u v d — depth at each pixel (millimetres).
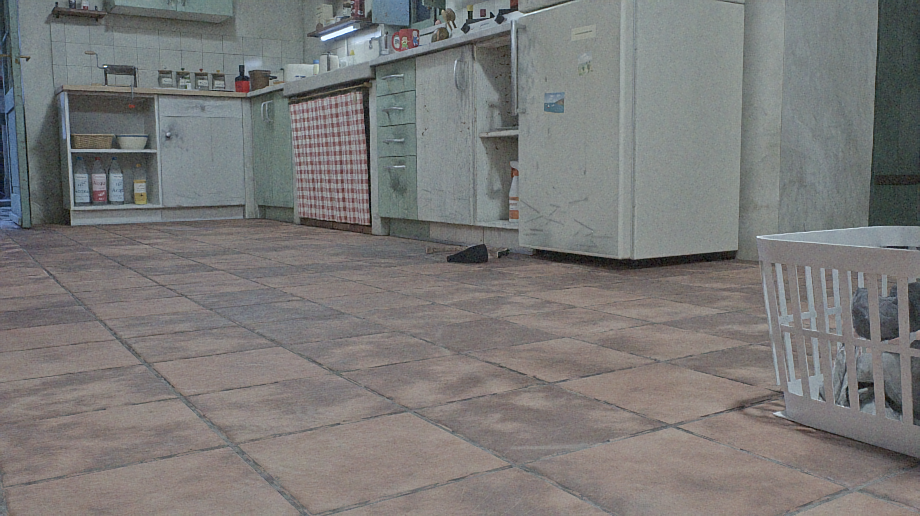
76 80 5387
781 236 1098
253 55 6018
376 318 1814
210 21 5811
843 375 1035
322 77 4462
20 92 4764
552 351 1466
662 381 1254
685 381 1253
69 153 5051
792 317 1108
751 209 2865
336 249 3414
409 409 1129
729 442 976
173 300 2091
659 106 2609
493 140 3362
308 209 4802
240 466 909
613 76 2545
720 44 2742
